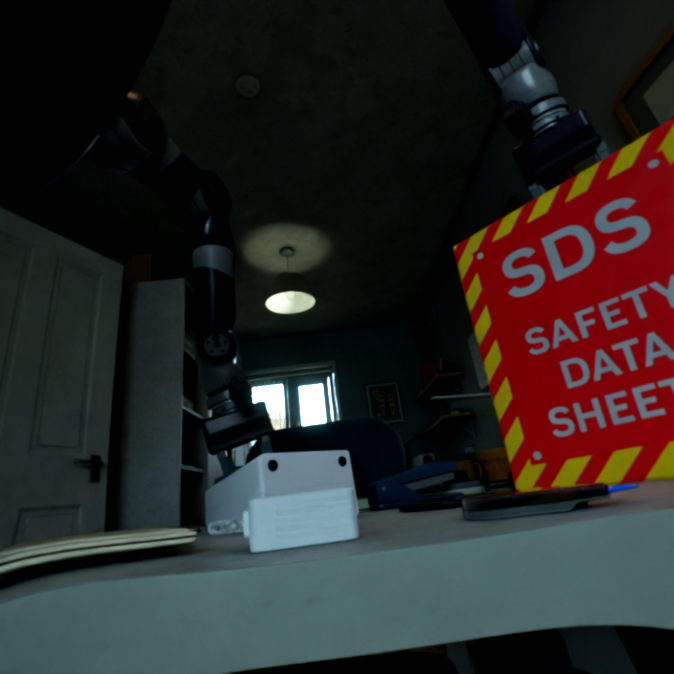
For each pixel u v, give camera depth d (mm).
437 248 3203
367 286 3645
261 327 4211
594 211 420
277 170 2272
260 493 395
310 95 1874
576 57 1429
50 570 225
